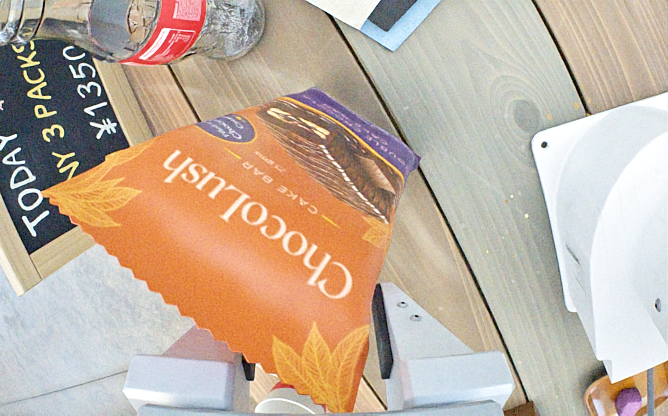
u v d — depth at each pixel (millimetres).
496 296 272
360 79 241
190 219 85
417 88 236
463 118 237
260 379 345
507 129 233
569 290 247
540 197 242
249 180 99
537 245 253
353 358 85
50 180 184
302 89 250
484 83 226
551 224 242
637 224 157
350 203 120
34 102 183
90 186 80
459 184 251
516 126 231
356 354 86
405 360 83
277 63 247
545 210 244
